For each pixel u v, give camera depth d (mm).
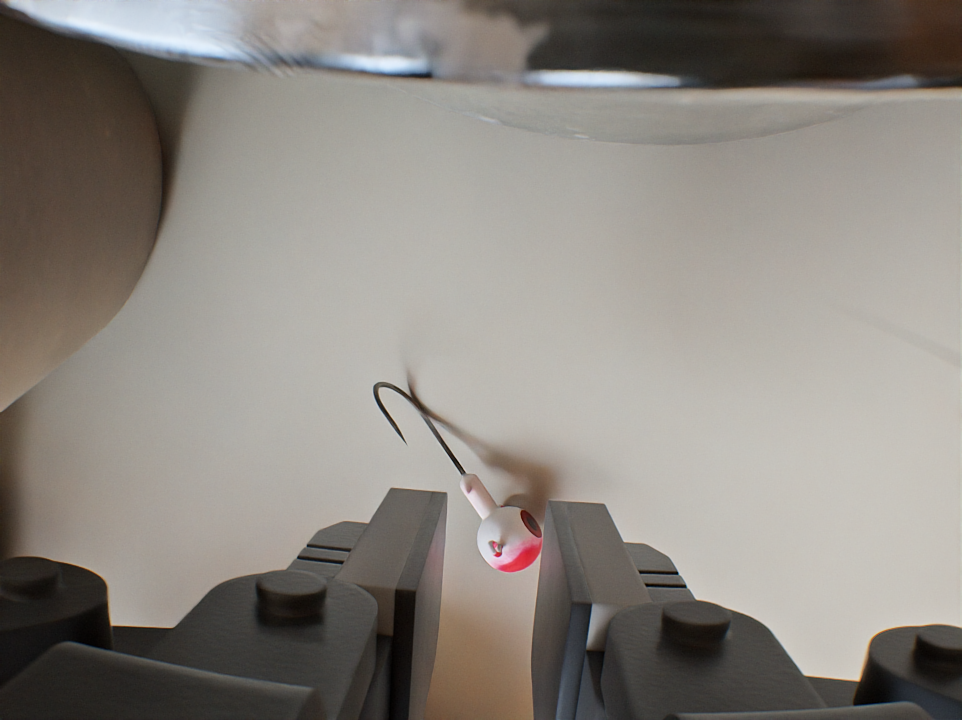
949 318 104
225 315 134
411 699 62
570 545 73
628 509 124
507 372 124
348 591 55
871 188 104
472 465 129
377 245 125
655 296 116
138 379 142
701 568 123
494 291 122
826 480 115
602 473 124
